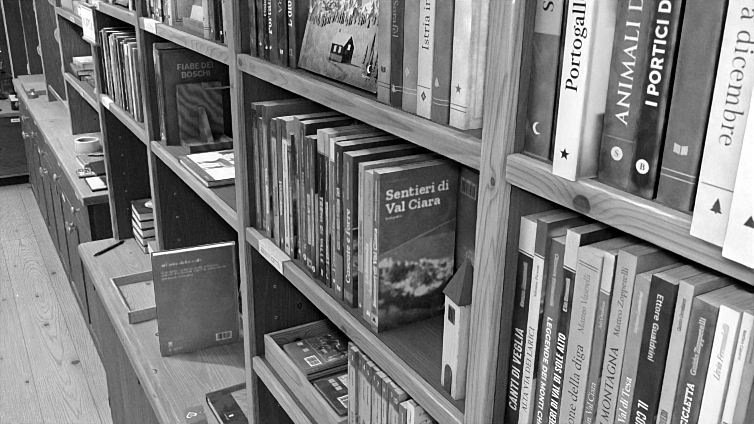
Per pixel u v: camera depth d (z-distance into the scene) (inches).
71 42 133.95
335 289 40.52
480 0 26.29
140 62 69.34
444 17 27.29
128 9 75.64
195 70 69.30
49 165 147.09
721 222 17.03
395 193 34.64
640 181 20.45
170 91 68.71
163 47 68.15
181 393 66.39
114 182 97.72
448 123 28.53
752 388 18.63
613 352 22.90
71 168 118.36
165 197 74.29
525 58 23.76
